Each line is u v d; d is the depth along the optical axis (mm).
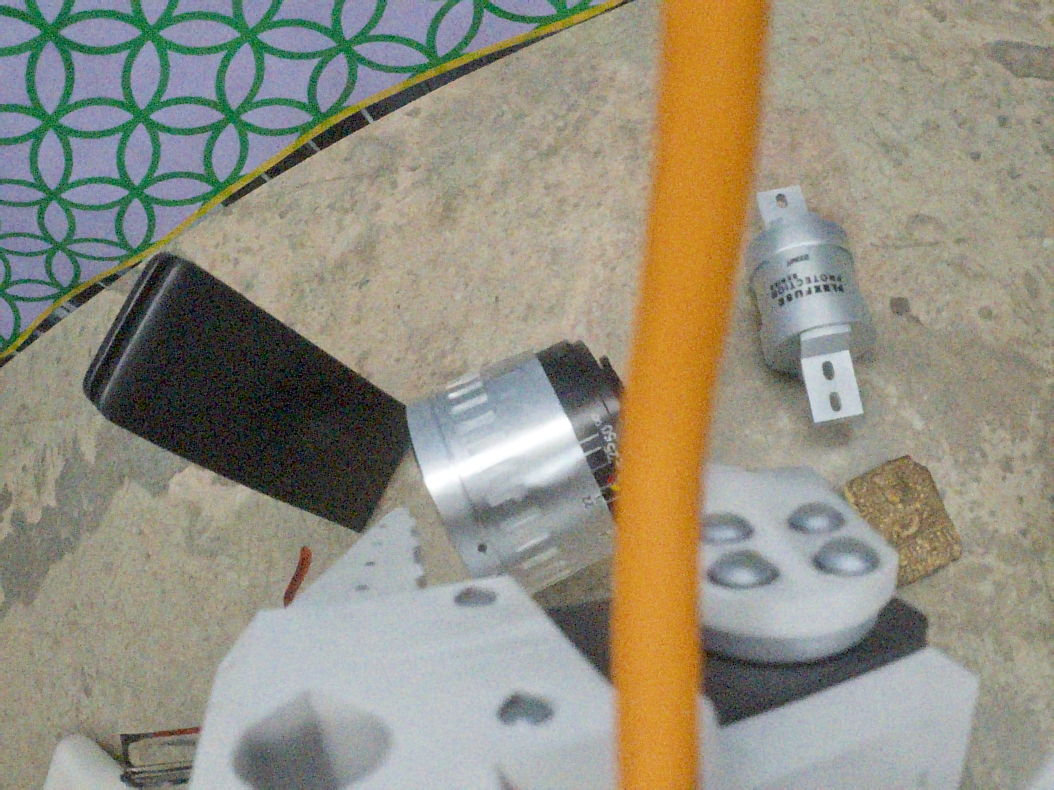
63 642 240
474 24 248
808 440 174
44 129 219
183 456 150
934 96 193
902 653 55
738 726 51
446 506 143
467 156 247
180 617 223
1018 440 153
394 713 50
